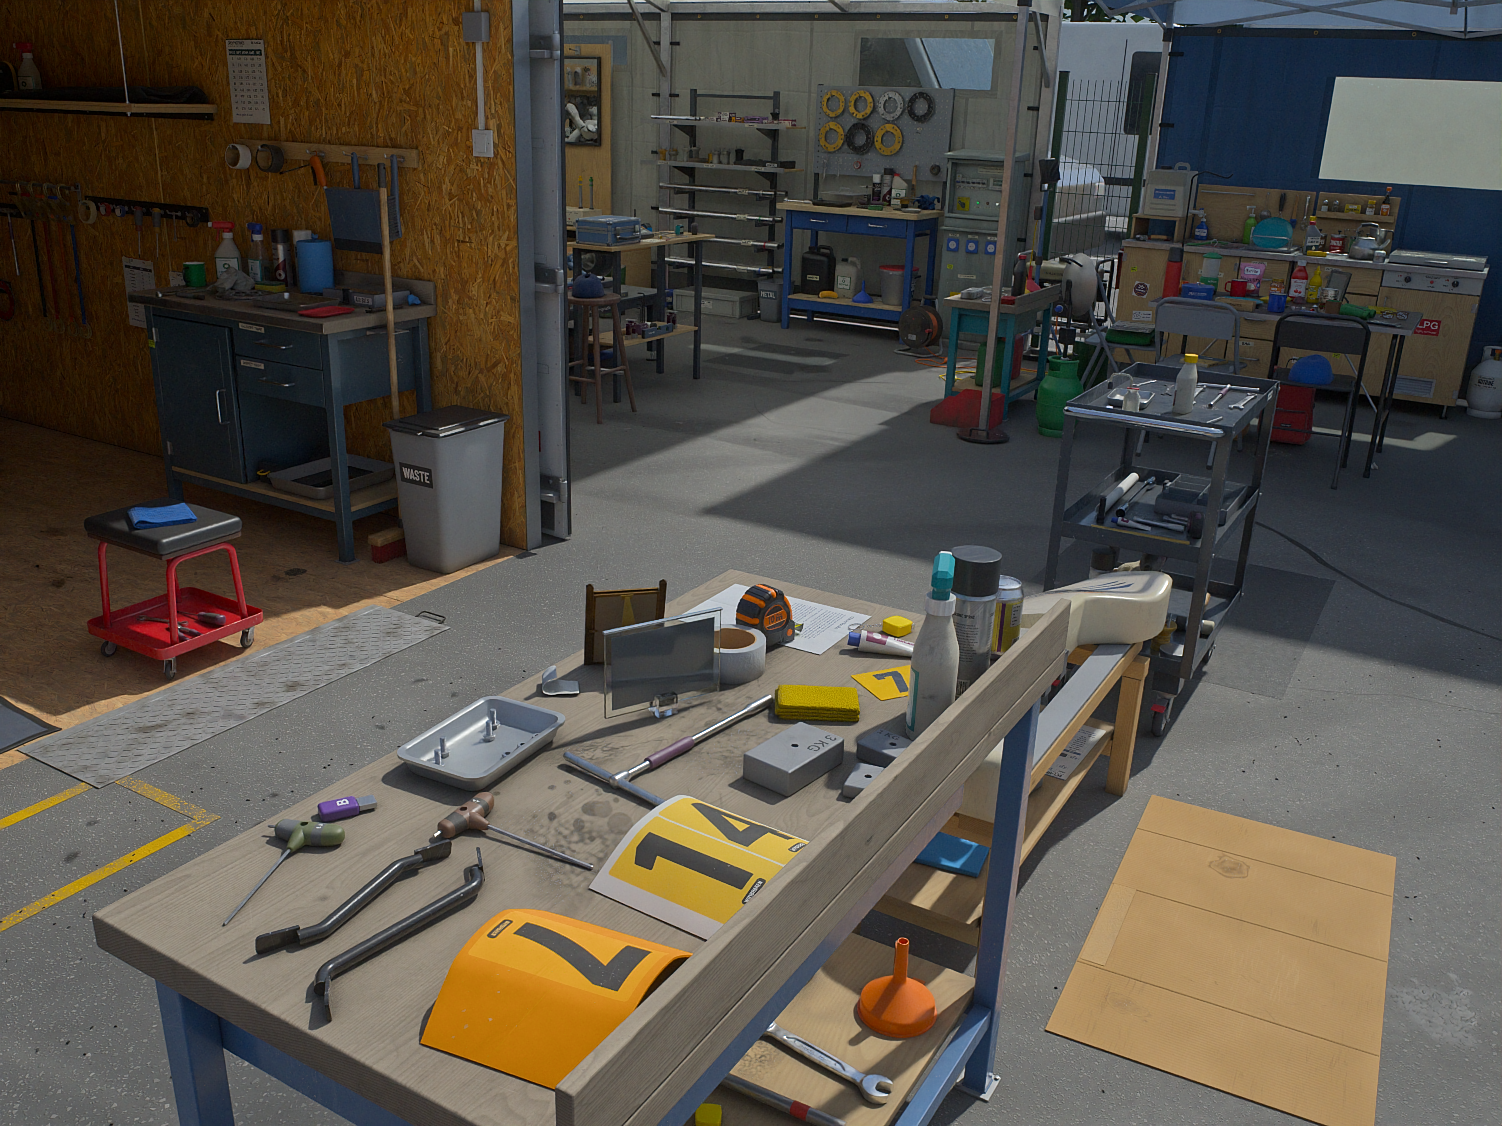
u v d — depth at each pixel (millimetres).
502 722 1628
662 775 1524
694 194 10001
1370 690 3767
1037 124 8553
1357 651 4042
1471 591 4602
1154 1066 2238
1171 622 3489
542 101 4259
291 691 3511
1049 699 3536
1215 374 3734
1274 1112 2146
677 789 1494
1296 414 6468
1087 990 2428
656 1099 1041
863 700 1734
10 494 5089
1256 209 7941
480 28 4065
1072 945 2566
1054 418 6497
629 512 5136
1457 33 7187
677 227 7235
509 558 4584
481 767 1518
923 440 6404
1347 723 3554
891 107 8945
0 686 3483
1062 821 3015
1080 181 12131
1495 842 2983
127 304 5470
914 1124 1857
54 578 4250
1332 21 7530
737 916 1133
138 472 5432
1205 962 2520
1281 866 2853
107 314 5568
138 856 2741
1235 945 2575
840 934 1506
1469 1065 2266
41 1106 2060
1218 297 6171
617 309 6549
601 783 1501
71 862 2712
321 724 3344
